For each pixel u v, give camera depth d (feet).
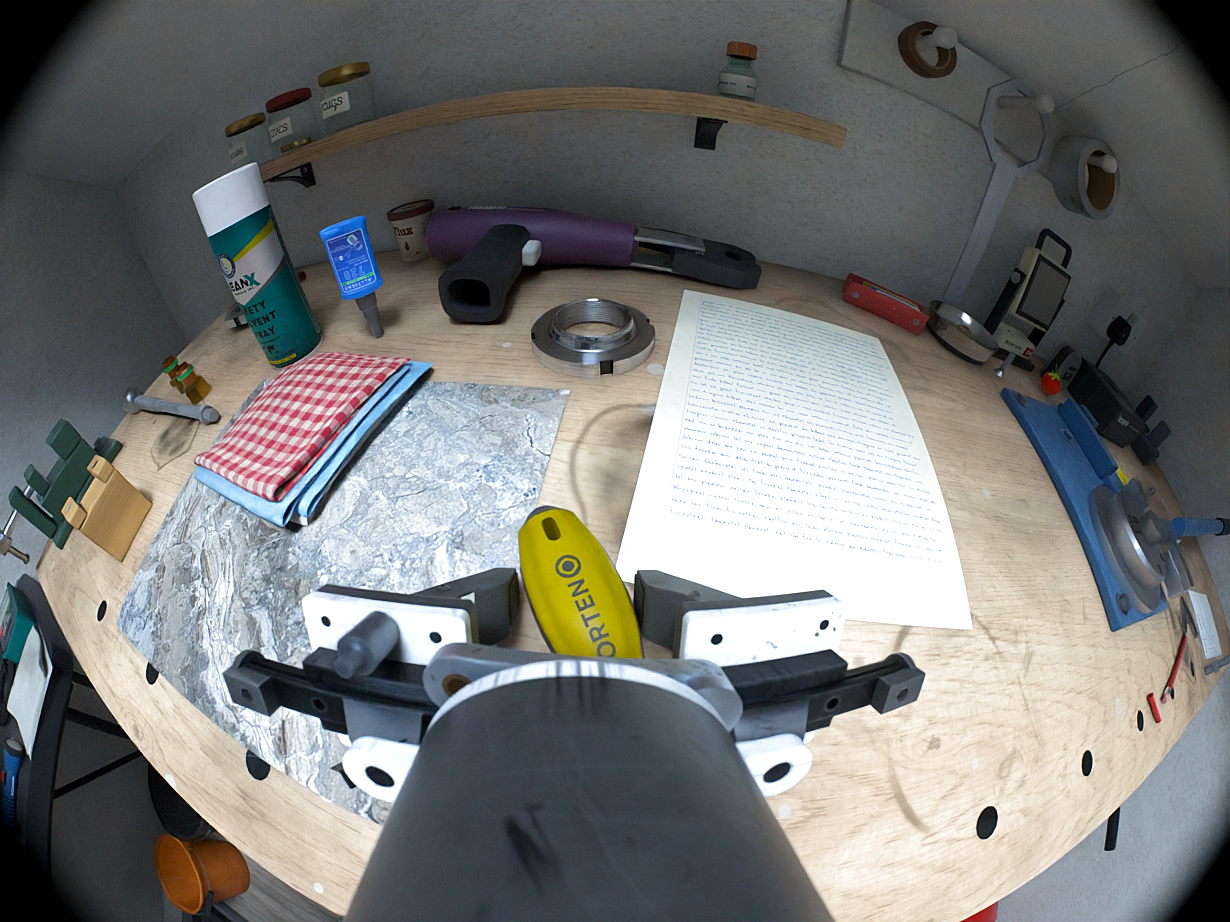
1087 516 0.597
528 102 0.782
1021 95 0.459
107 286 0.931
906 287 1.340
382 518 0.595
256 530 0.549
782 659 0.261
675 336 0.964
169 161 0.745
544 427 0.740
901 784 0.346
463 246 1.103
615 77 0.899
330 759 0.342
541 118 1.034
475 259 0.888
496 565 0.559
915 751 0.374
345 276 0.762
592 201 1.303
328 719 0.195
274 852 0.223
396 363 0.773
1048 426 0.840
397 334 0.966
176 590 0.433
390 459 0.676
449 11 0.647
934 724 0.395
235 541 0.527
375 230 1.390
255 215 0.554
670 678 0.175
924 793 0.328
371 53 0.723
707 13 0.667
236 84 0.604
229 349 0.990
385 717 0.190
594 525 0.617
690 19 0.694
